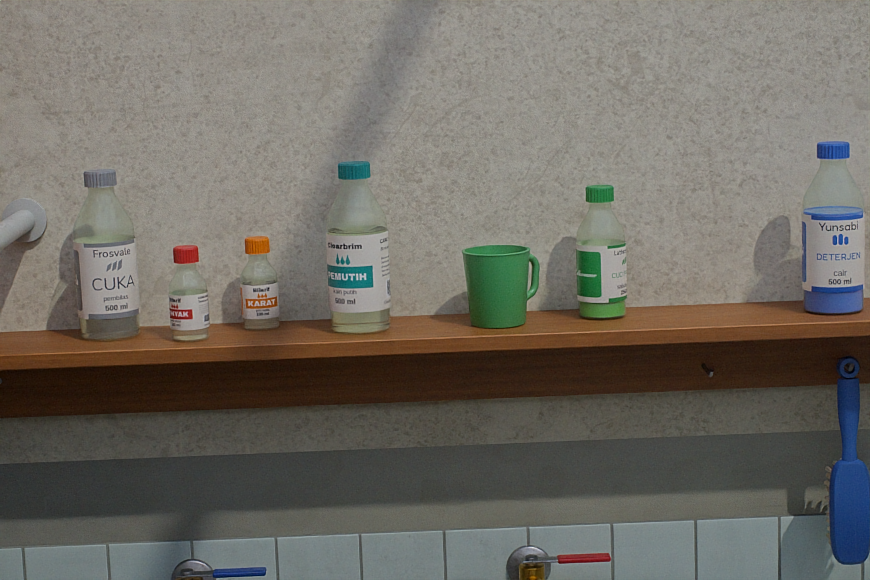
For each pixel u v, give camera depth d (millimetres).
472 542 2195
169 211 2134
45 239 2136
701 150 2133
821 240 2046
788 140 2133
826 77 2122
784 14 2110
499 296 2044
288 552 2193
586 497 2198
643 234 2148
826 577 2210
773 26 2112
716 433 2189
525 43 2110
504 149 2129
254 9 2098
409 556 2196
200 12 2097
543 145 2129
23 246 2137
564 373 2151
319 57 2108
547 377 2151
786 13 2109
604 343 2023
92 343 2058
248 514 2194
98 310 2054
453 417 2180
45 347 2045
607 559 2134
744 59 2117
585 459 2191
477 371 2149
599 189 2066
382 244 2041
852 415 2112
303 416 2176
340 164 2038
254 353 2018
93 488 2186
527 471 2192
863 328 2026
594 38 2110
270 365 2143
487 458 2188
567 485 2196
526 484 2195
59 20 2096
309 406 2174
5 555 2187
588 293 2078
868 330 2026
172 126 2118
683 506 2202
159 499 2189
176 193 2131
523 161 2132
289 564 2195
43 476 2182
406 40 2107
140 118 2116
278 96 2114
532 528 2193
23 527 2192
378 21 2103
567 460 2191
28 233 2127
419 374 2148
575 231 2146
